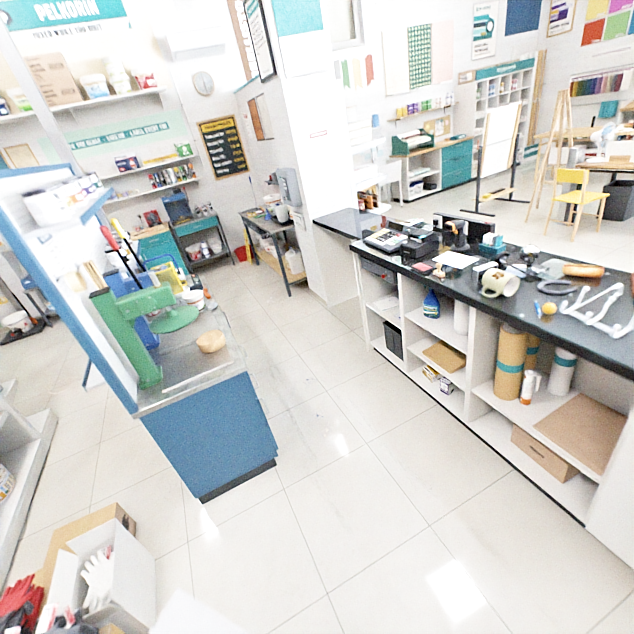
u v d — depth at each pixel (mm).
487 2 6178
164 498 2159
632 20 5626
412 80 6191
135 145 4925
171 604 903
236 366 1755
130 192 4985
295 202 3273
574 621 1321
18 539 2123
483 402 2016
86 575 1534
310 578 1624
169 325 1637
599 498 1360
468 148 6674
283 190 3367
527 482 1794
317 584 1597
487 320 1689
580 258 3618
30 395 3528
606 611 1326
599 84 6189
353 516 1828
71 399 3313
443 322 2080
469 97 6390
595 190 5241
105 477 2402
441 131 6901
